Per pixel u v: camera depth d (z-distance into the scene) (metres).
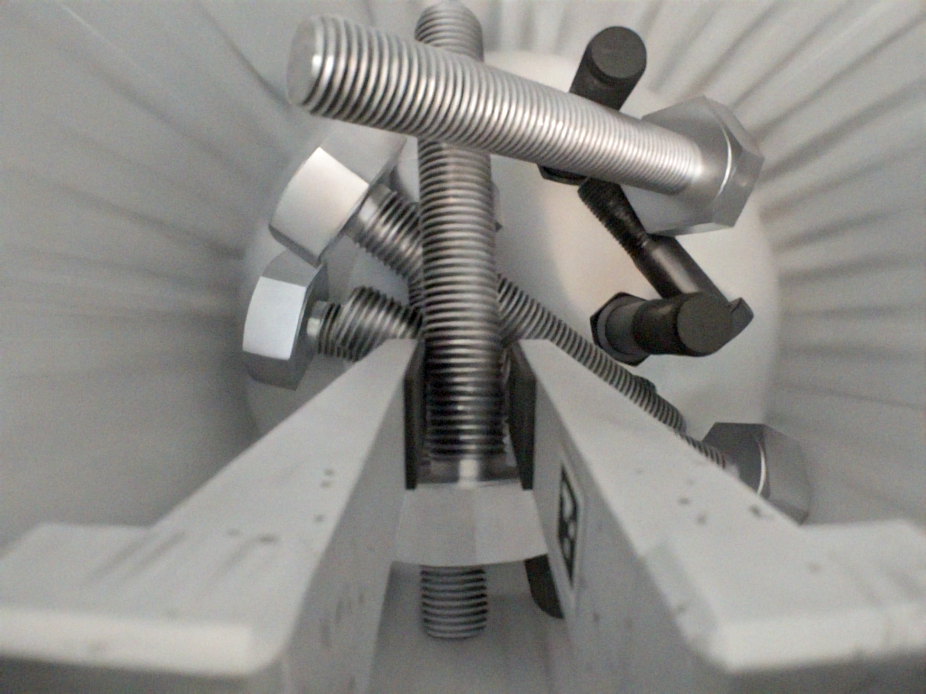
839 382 0.153
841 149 0.139
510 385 0.127
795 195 0.164
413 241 0.140
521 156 0.124
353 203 0.125
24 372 0.096
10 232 0.093
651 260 0.180
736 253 0.197
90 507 0.103
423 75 0.098
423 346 0.122
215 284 0.170
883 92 0.118
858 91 0.124
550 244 0.196
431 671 0.138
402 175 0.158
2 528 0.083
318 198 0.125
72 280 0.110
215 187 0.156
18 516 0.086
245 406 0.182
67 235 0.107
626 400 0.080
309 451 0.059
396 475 0.086
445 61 0.103
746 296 0.197
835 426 0.150
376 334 0.133
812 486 0.148
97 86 0.102
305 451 0.059
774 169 0.168
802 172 0.157
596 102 0.139
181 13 0.110
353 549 0.051
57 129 0.097
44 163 0.097
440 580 0.137
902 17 0.103
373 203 0.137
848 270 0.150
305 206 0.125
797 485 0.139
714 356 0.198
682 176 0.154
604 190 0.181
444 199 0.125
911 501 0.115
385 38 0.094
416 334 0.134
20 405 0.094
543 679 0.139
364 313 0.132
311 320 0.169
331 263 0.199
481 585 0.141
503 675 0.140
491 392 0.119
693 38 0.153
